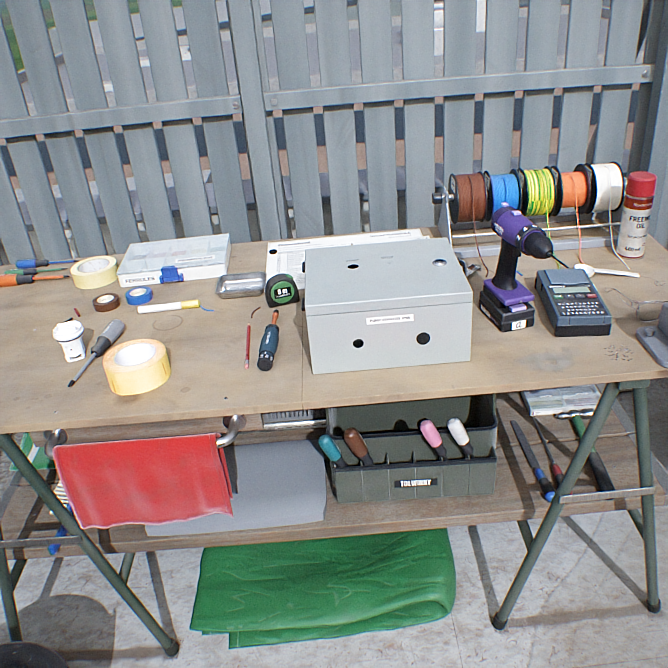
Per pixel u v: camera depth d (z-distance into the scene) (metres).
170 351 1.329
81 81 1.811
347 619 1.625
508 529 1.870
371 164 1.977
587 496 1.353
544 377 1.157
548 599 1.661
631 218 1.476
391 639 1.601
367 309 1.148
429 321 1.167
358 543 1.838
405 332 1.177
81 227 2.043
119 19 1.731
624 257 1.530
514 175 1.589
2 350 1.386
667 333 1.204
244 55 1.713
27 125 1.839
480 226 1.747
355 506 1.570
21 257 2.088
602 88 1.884
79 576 1.835
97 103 1.846
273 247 1.744
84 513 1.195
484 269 1.539
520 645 1.558
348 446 1.499
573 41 1.808
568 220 1.748
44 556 1.540
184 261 1.604
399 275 1.214
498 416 1.817
